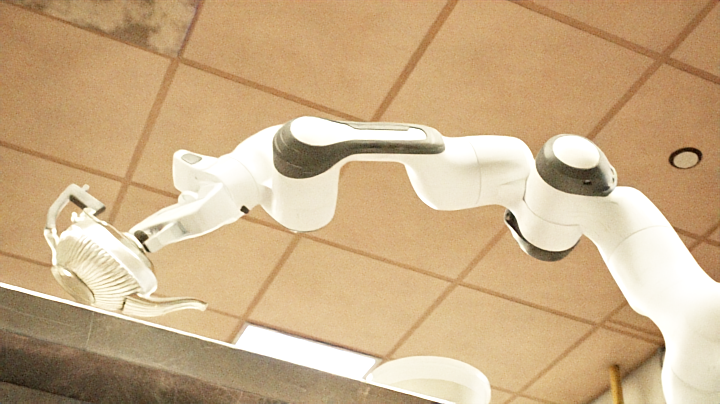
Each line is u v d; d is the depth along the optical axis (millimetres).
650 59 2808
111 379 743
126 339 735
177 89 2988
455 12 2714
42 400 756
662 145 3070
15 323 707
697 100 2919
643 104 2942
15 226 3545
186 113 3065
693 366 1320
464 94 2946
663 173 3167
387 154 1450
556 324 3856
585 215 1513
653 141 3059
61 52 2897
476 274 3631
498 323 3870
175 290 3805
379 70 2890
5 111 3097
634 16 2695
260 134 1525
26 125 3141
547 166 1479
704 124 2993
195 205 1358
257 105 3023
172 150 3197
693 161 3103
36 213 3482
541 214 1522
